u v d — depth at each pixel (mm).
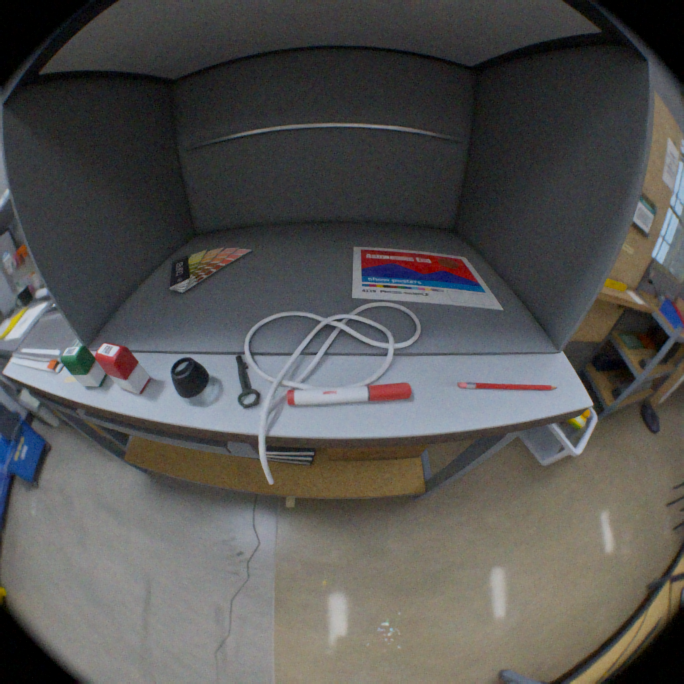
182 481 911
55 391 232
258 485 766
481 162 456
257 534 789
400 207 650
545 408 246
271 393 248
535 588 486
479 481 944
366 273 445
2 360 363
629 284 725
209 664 266
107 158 241
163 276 473
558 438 819
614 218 156
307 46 275
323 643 448
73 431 943
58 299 221
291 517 859
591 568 423
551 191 266
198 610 475
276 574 670
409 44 244
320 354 296
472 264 509
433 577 651
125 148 277
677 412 847
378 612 557
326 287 412
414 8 107
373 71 352
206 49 189
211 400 259
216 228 677
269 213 658
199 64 245
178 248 597
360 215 672
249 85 363
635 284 714
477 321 356
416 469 820
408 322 349
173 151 447
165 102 318
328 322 329
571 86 104
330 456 809
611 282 653
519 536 709
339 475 810
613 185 137
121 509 719
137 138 297
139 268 443
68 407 308
